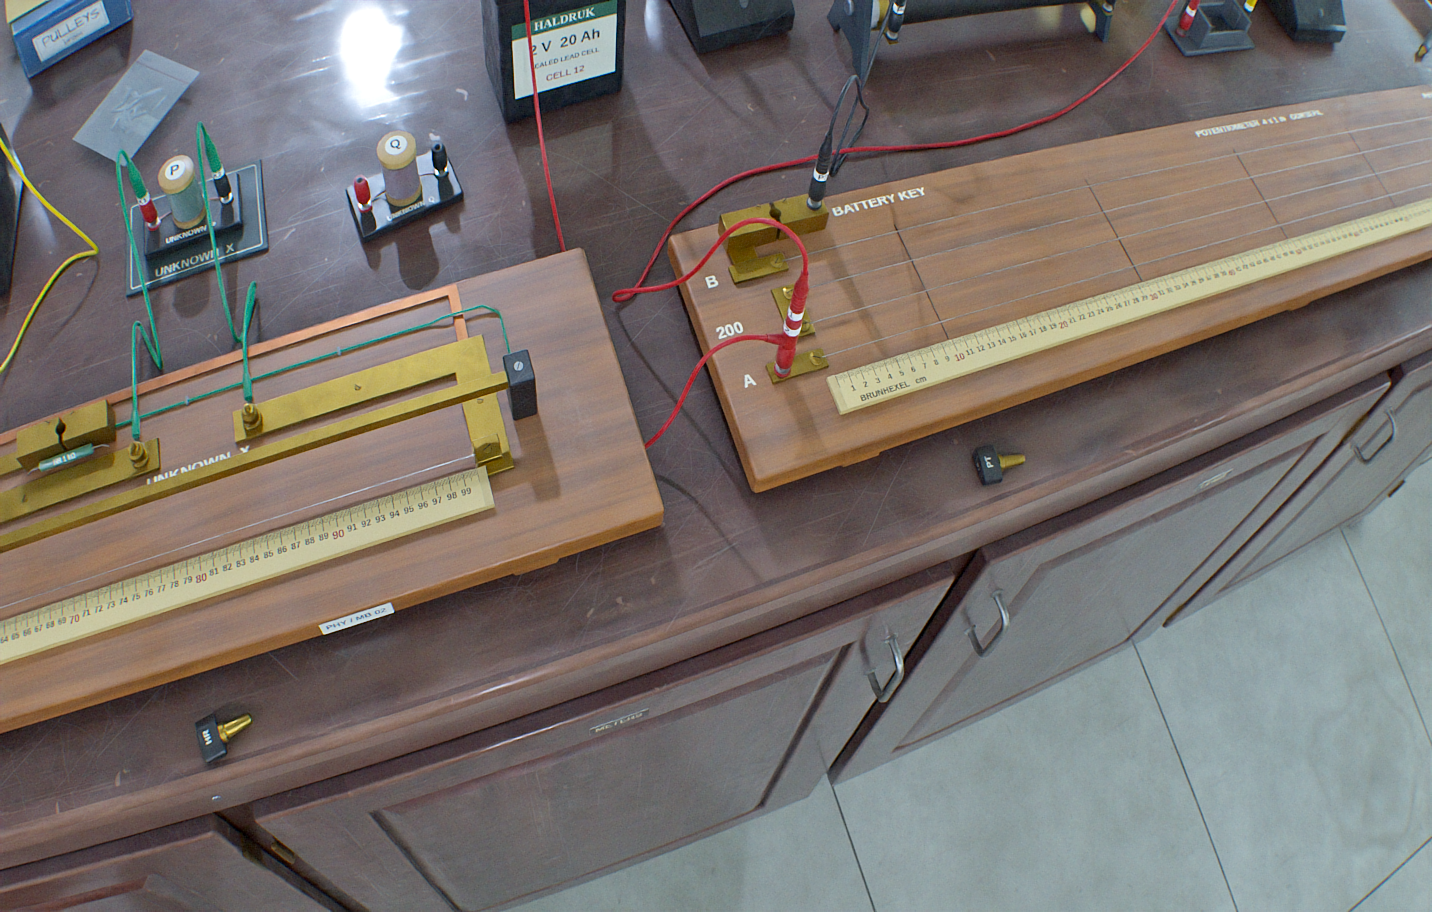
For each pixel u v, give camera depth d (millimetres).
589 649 670
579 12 793
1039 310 785
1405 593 1777
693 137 869
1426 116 991
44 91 844
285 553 637
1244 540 1306
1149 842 1532
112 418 662
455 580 650
